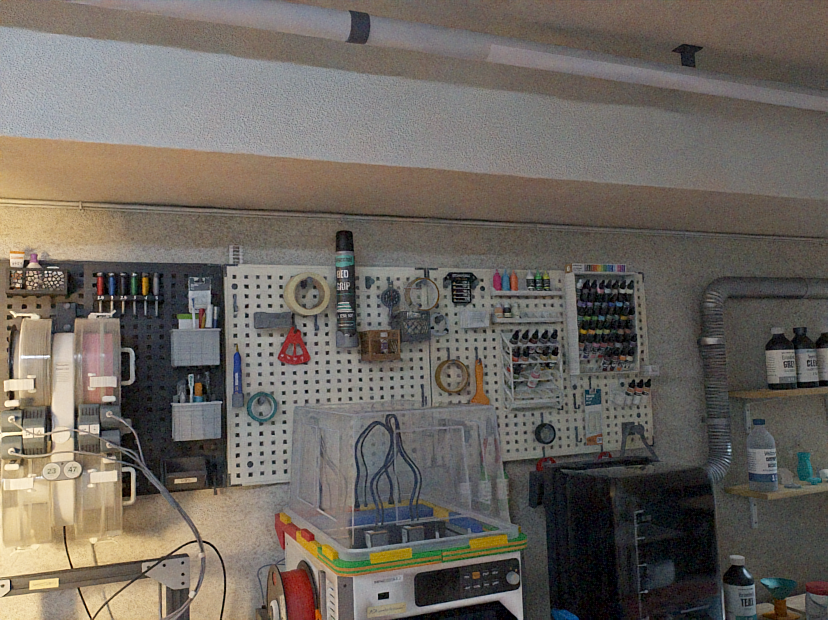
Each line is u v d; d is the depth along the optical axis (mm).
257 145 1452
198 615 1787
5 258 1693
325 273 1967
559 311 2245
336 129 1520
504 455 2128
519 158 1690
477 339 2127
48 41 1318
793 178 2036
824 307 2731
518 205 2006
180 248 1848
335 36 1386
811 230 2578
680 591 1927
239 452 1838
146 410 1762
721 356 2384
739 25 1626
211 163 1496
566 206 2041
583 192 1878
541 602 2158
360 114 1544
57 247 1738
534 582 2154
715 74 1734
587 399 2243
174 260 1839
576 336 2206
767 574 2508
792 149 2044
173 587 1486
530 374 2186
